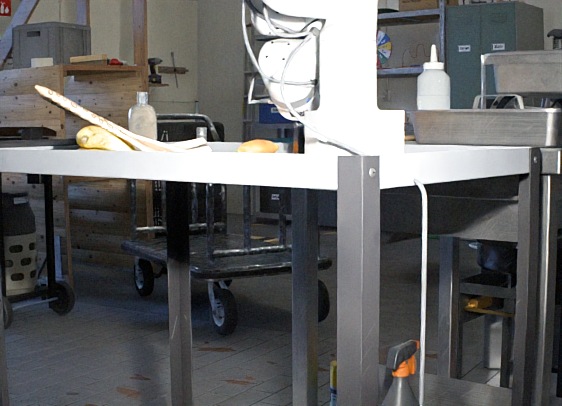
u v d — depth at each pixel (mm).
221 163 1081
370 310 965
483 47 6281
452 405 1815
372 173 950
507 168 1222
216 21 8739
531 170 1281
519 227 1331
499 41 6191
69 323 3867
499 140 1480
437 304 4252
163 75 8608
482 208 1535
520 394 1347
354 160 945
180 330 1862
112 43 8086
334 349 3420
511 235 1501
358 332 958
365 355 963
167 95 8665
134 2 4808
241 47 8539
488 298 2551
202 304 4306
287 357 3308
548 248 1400
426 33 7161
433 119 1559
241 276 3671
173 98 8730
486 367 3093
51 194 3997
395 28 7357
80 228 5219
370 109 1179
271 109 7692
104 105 4988
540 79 1704
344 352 972
